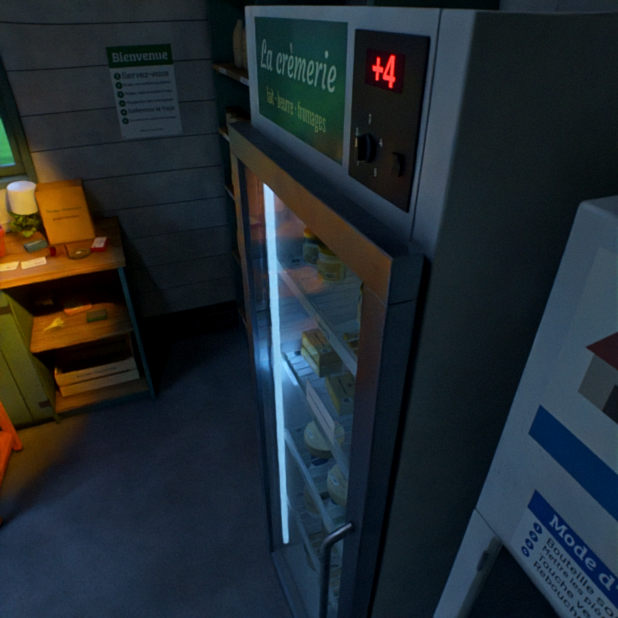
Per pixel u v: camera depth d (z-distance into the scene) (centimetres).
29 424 241.1
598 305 34.7
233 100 238.3
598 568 39.6
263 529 197.0
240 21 198.8
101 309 241.3
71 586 174.9
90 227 223.7
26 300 231.9
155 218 260.0
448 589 66.8
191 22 217.5
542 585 47.1
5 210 227.9
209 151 252.6
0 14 190.0
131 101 225.3
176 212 262.8
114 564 182.9
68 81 210.4
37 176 226.0
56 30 198.8
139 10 206.8
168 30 215.6
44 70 204.5
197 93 235.2
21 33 194.9
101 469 221.4
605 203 34.0
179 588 175.8
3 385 218.8
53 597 171.4
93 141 228.0
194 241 276.0
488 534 54.6
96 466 222.7
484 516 54.7
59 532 193.5
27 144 216.4
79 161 230.2
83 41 204.6
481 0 99.0
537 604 77.0
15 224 218.9
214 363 287.2
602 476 37.4
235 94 237.1
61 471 219.7
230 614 168.3
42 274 197.2
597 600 40.5
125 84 220.4
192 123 241.8
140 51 215.6
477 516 56.0
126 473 219.7
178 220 265.7
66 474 218.4
